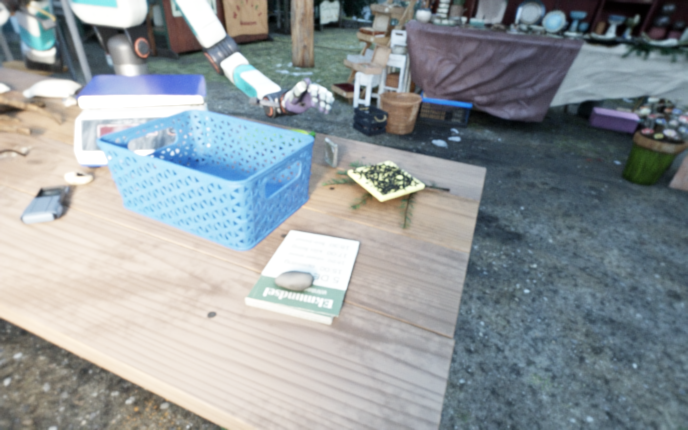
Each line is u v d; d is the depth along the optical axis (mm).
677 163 3079
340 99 4024
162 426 1035
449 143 3111
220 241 524
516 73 3125
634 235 2069
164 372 356
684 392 1243
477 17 3575
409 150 2916
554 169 2791
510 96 3227
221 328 404
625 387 1243
